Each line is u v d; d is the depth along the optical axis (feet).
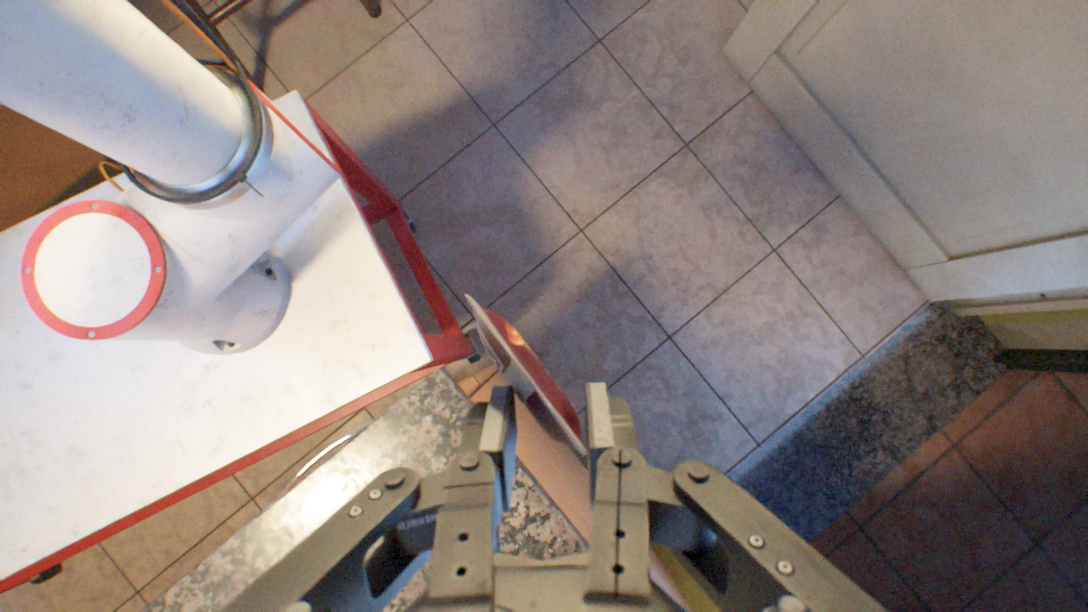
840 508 4.539
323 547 0.421
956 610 4.523
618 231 4.599
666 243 4.603
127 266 1.580
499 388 0.617
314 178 1.740
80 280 1.576
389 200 3.683
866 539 4.533
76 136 1.189
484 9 4.656
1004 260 3.674
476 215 4.581
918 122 3.533
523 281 4.566
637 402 4.543
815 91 4.111
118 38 1.081
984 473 4.575
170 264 1.612
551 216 4.593
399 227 3.883
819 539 4.525
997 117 3.082
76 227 1.582
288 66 4.602
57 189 4.152
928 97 3.353
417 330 2.288
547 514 1.707
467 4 4.655
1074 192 3.010
